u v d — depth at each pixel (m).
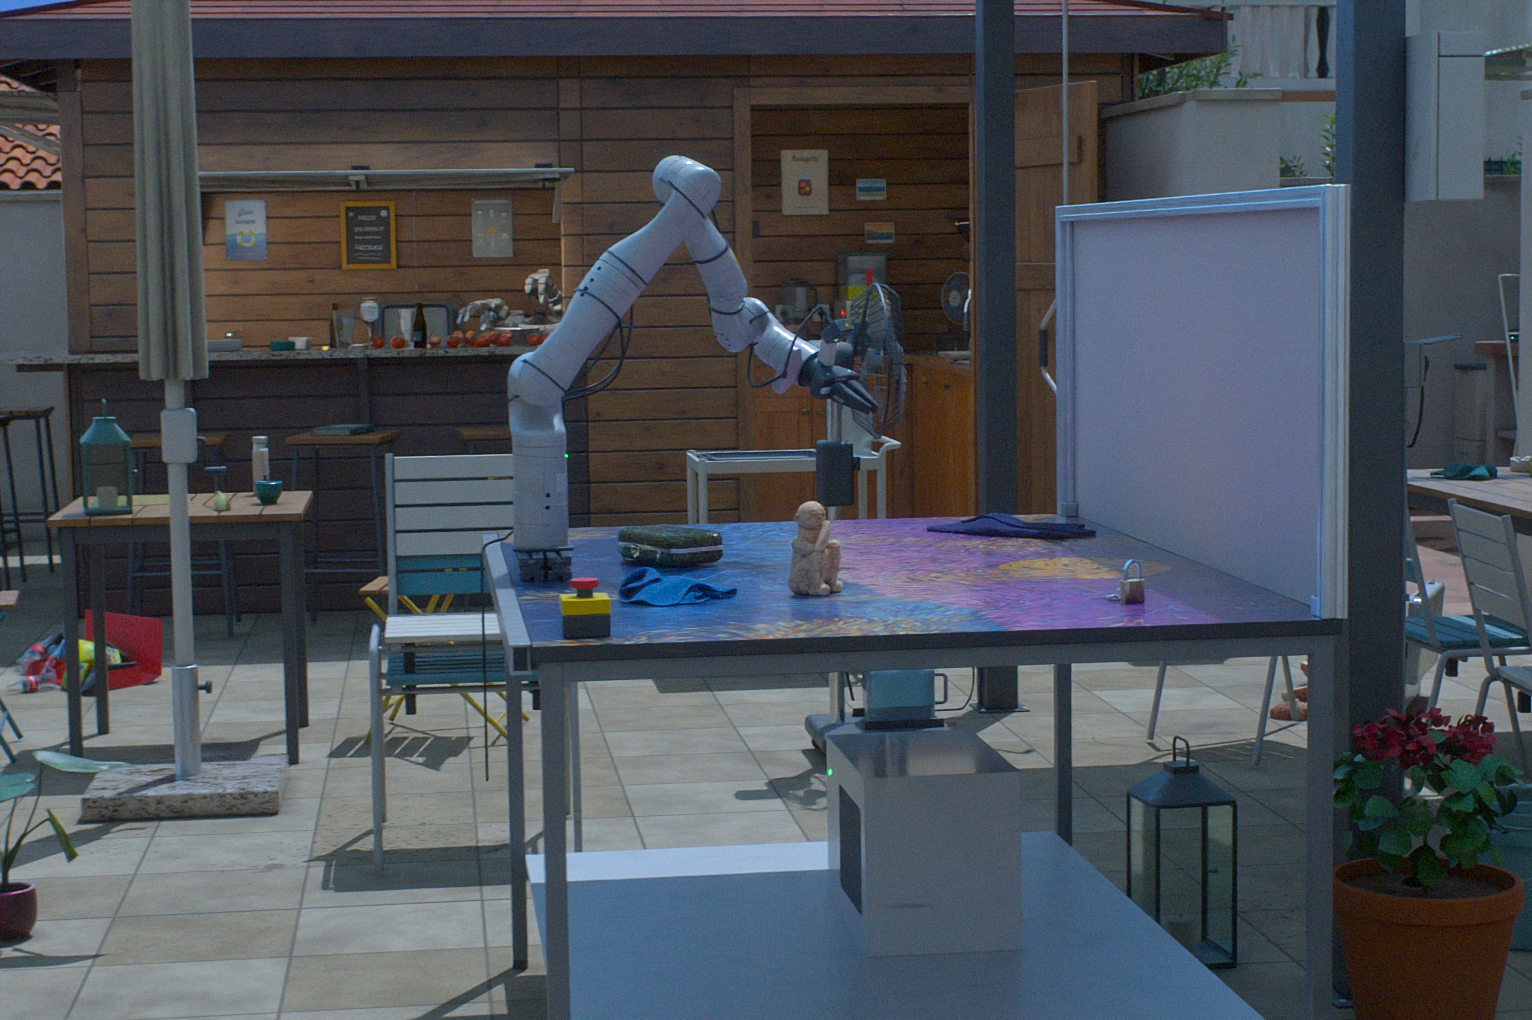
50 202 13.327
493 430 10.037
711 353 10.699
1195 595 4.043
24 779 5.527
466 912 5.683
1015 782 4.433
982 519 4.994
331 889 5.909
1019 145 10.258
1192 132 9.598
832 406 7.233
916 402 12.573
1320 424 3.754
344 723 8.024
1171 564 4.443
